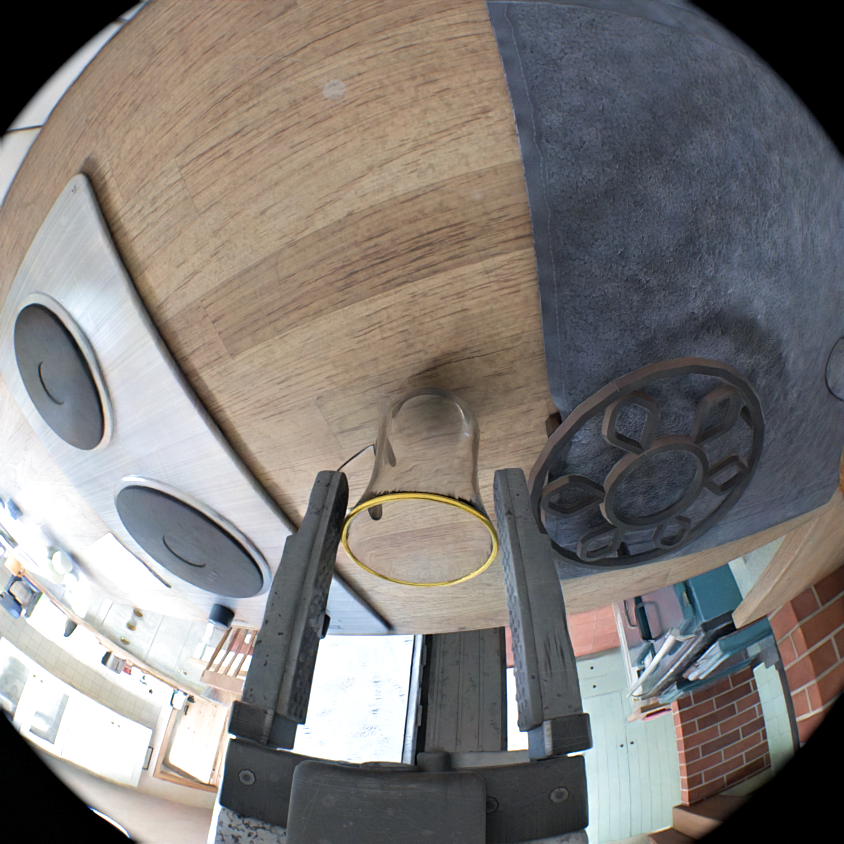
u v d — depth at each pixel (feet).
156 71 0.277
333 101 0.358
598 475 0.692
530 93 0.323
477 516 0.384
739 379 0.460
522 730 0.230
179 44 0.251
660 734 5.670
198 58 0.281
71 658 5.057
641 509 0.749
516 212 0.444
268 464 0.771
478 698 3.126
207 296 0.547
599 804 4.696
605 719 6.921
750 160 0.286
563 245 0.451
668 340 0.509
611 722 6.755
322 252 0.500
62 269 0.470
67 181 0.373
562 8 0.218
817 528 0.830
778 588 1.140
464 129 0.378
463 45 0.294
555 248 0.455
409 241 0.484
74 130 0.303
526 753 1.336
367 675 1.410
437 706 3.046
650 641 2.967
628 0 0.172
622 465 0.604
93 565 1.538
